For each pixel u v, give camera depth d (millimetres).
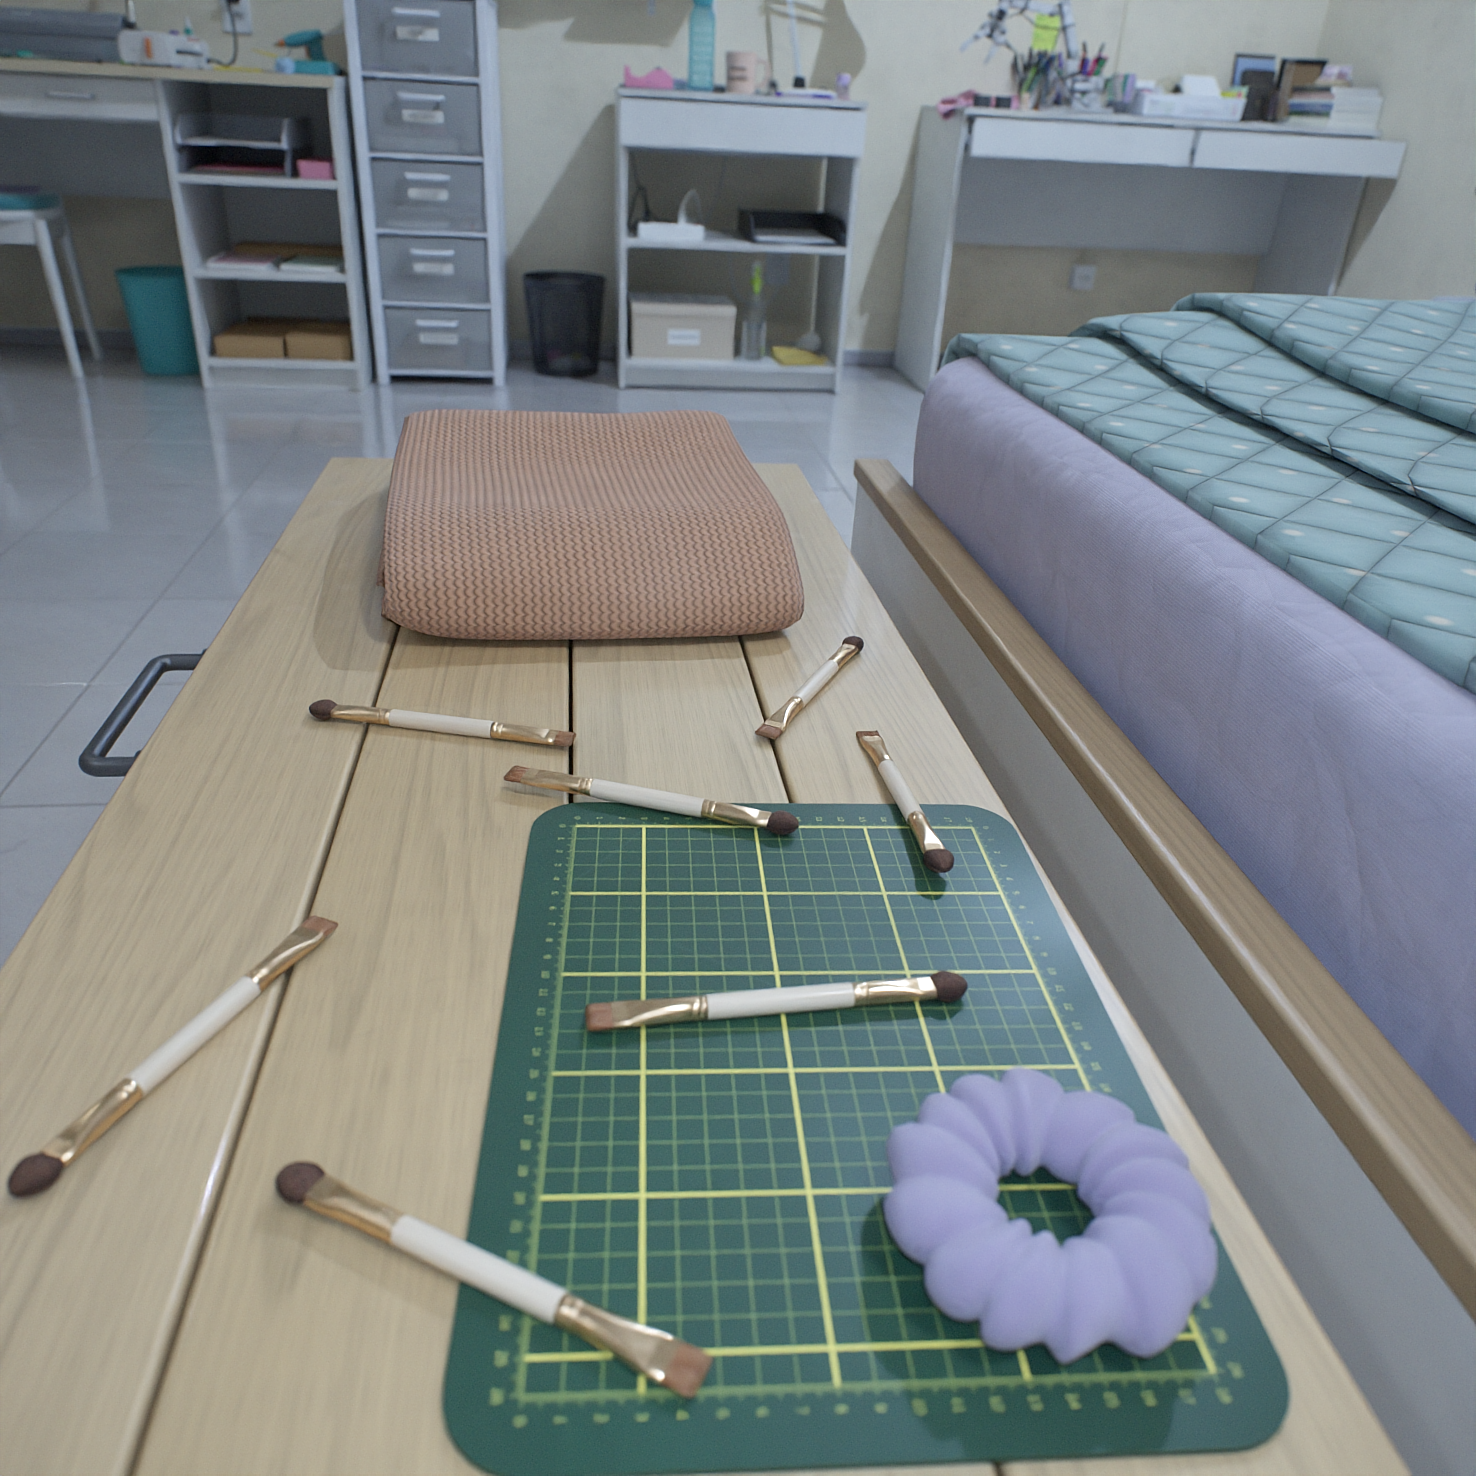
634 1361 297
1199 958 508
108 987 419
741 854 507
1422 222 3126
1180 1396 301
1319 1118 427
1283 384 863
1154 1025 549
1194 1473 287
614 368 3606
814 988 419
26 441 2610
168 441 2666
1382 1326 394
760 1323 313
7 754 1434
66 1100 373
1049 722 656
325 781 549
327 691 629
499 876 489
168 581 1941
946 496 942
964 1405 296
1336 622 513
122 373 3230
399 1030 407
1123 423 785
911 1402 296
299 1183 338
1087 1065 405
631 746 592
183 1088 379
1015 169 3555
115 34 3040
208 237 3117
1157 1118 385
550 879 485
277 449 2652
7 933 1141
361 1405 292
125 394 3025
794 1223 342
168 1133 363
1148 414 813
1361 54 3355
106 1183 346
